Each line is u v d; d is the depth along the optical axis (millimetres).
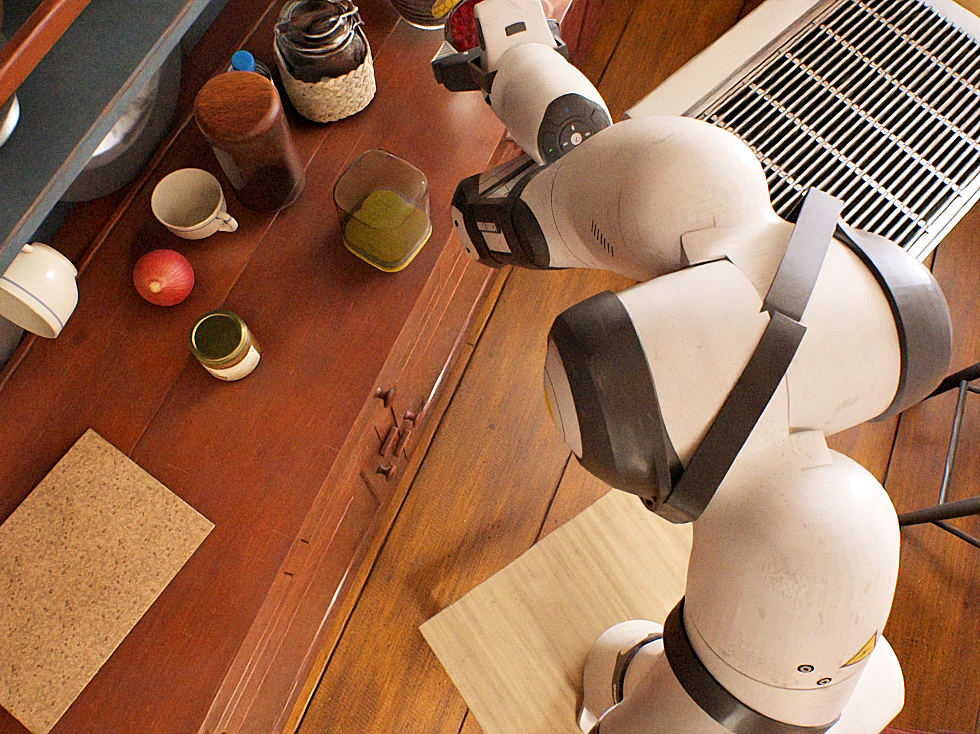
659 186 383
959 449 1806
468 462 1729
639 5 2259
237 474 839
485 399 1785
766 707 399
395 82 1045
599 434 349
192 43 1041
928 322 346
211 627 781
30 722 734
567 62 705
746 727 409
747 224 387
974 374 1645
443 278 1158
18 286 604
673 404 341
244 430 858
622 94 2133
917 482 1771
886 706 513
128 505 816
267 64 1045
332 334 906
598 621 880
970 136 1700
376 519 1498
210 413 863
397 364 1085
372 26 1079
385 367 904
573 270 1921
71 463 828
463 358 1820
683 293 356
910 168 1655
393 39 1072
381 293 928
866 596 330
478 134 1021
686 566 909
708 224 384
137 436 848
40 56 509
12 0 625
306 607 1163
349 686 1546
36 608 772
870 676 512
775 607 339
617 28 2220
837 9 1817
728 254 378
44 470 828
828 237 365
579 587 893
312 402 874
